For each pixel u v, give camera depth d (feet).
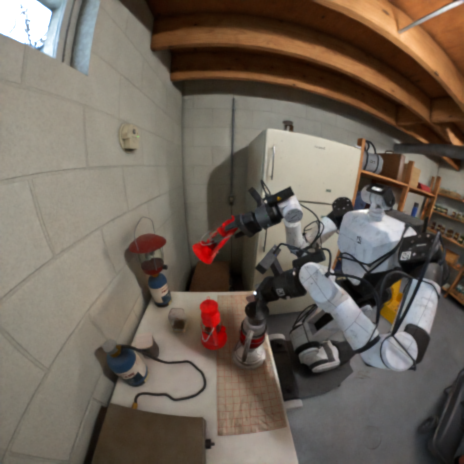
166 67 2.376
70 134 0.854
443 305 4.186
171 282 4.075
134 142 1.802
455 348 2.277
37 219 0.691
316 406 2.433
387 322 4.275
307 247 2.125
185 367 1.586
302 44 1.654
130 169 1.995
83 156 1.078
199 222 5.981
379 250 1.237
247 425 1.026
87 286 1.222
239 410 1.169
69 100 0.710
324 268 1.208
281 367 2.993
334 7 0.640
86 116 0.967
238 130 4.635
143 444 0.615
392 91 1.928
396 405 1.828
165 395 1.226
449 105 1.373
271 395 1.309
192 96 3.989
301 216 1.611
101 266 1.471
